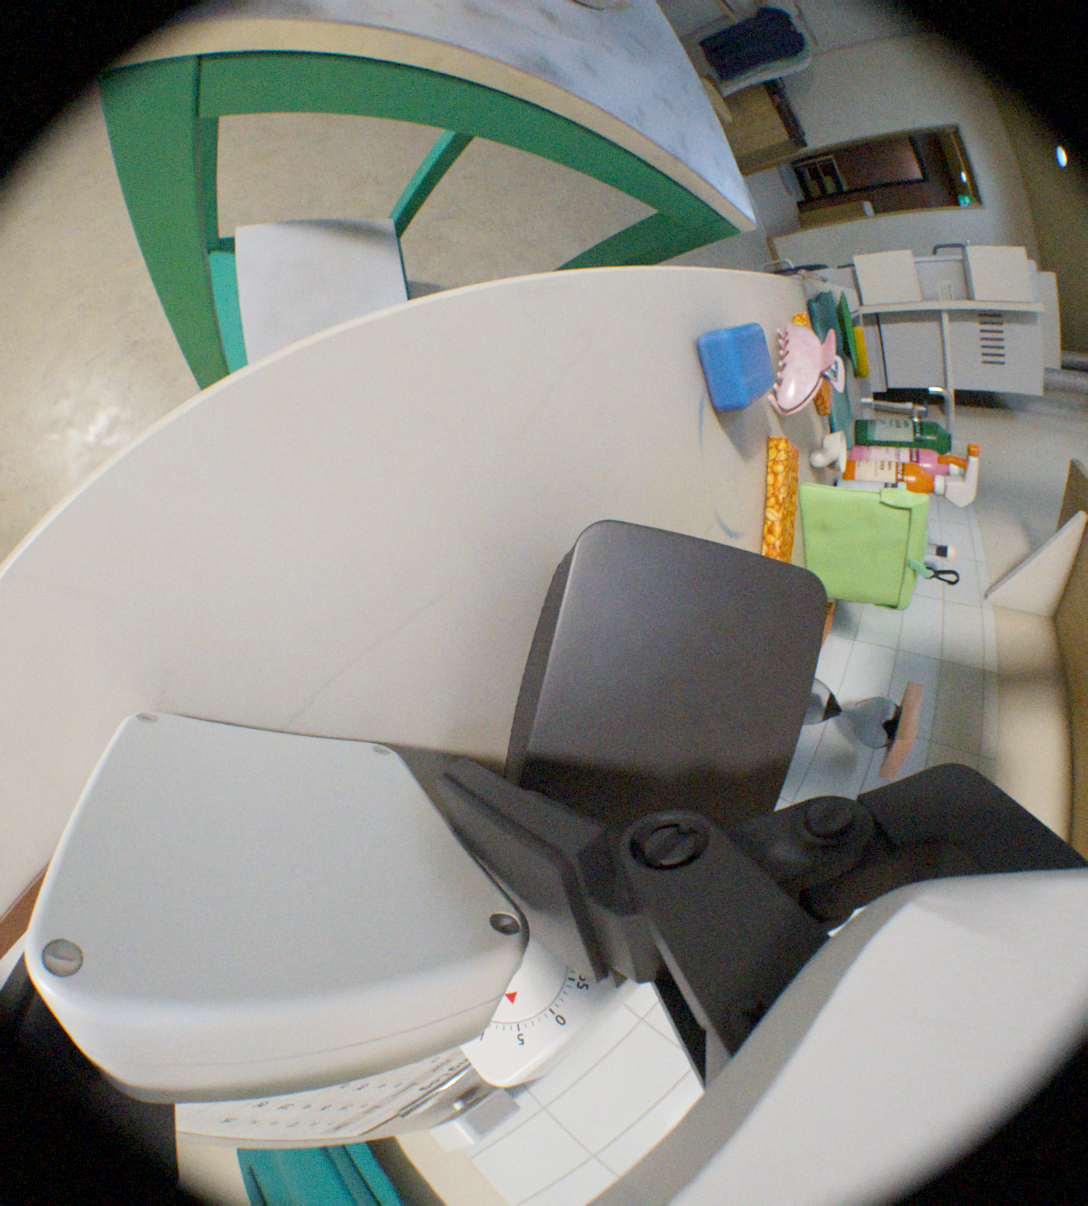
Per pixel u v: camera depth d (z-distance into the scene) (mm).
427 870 50
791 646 82
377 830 56
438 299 80
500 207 823
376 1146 125
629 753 84
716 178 149
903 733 260
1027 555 390
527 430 106
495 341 93
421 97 65
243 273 323
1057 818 145
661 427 147
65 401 310
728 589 83
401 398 81
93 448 386
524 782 86
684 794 83
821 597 81
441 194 703
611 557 86
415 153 603
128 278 314
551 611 98
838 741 393
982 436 724
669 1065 186
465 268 826
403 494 86
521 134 101
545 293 99
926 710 349
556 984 81
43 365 243
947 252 1186
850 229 1644
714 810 82
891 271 686
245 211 424
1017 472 537
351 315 453
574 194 969
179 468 52
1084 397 530
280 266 355
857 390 613
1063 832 129
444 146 313
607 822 84
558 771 86
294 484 69
